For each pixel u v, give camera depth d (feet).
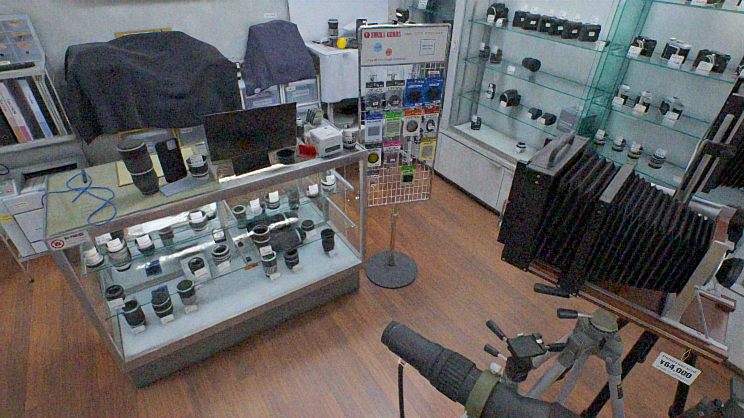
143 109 7.081
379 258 8.232
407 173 6.702
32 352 6.363
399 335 2.885
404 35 5.508
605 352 3.356
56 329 6.732
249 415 5.605
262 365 6.250
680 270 2.568
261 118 5.112
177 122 7.499
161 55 7.342
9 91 6.190
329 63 8.355
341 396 5.858
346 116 10.095
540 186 2.755
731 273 2.495
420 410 5.709
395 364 6.308
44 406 5.656
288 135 5.518
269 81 8.169
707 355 2.572
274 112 5.132
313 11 9.018
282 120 5.283
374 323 6.959
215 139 5.041
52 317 6.936
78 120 6.648
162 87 7.170
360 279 7.830
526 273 8.055
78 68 6.418
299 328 6.842
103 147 8.152
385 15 10.039
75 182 4.935
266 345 6.551
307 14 8.973
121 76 6.736
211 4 7.952
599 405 4.228
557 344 3.831
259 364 6.263
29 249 7.272
